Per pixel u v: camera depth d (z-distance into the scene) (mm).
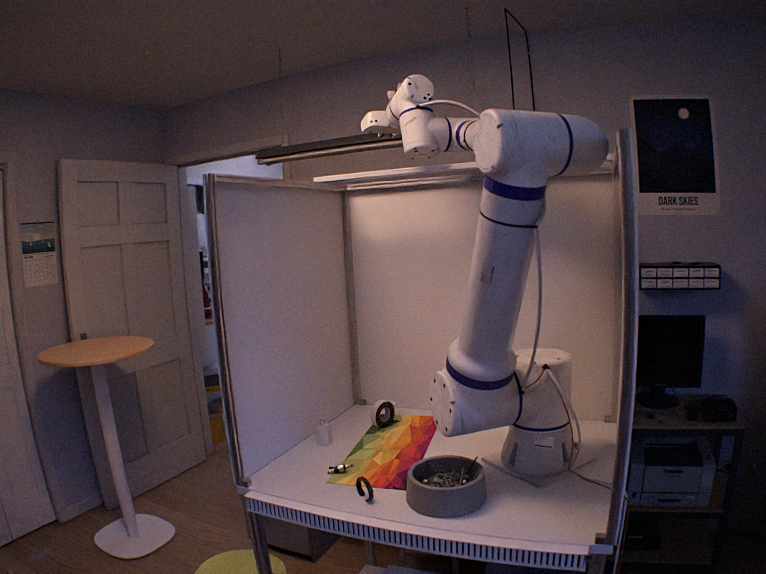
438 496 1048
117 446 2305
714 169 1936
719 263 1975
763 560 1748
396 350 1765
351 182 2686
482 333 1052
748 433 1968
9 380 2257
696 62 1898
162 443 3065
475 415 1126
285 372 1452
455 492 1045
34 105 2327
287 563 2221
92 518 2508
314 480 1258
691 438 1987
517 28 2162
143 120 3079
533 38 2201
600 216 1442
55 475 2420
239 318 1272
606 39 2059
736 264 1940
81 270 2547
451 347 1149
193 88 2813
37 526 2300
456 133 1401
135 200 2910
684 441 2001
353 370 1821
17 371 2307
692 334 1927
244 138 2948
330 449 1451
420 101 1396
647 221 2099
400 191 1691
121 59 2137
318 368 1617
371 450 1428
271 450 1378
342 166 2697
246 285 1299
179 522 2561
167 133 3219
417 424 1608
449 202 1628
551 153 869
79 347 2277
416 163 2524
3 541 2102
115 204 2771
